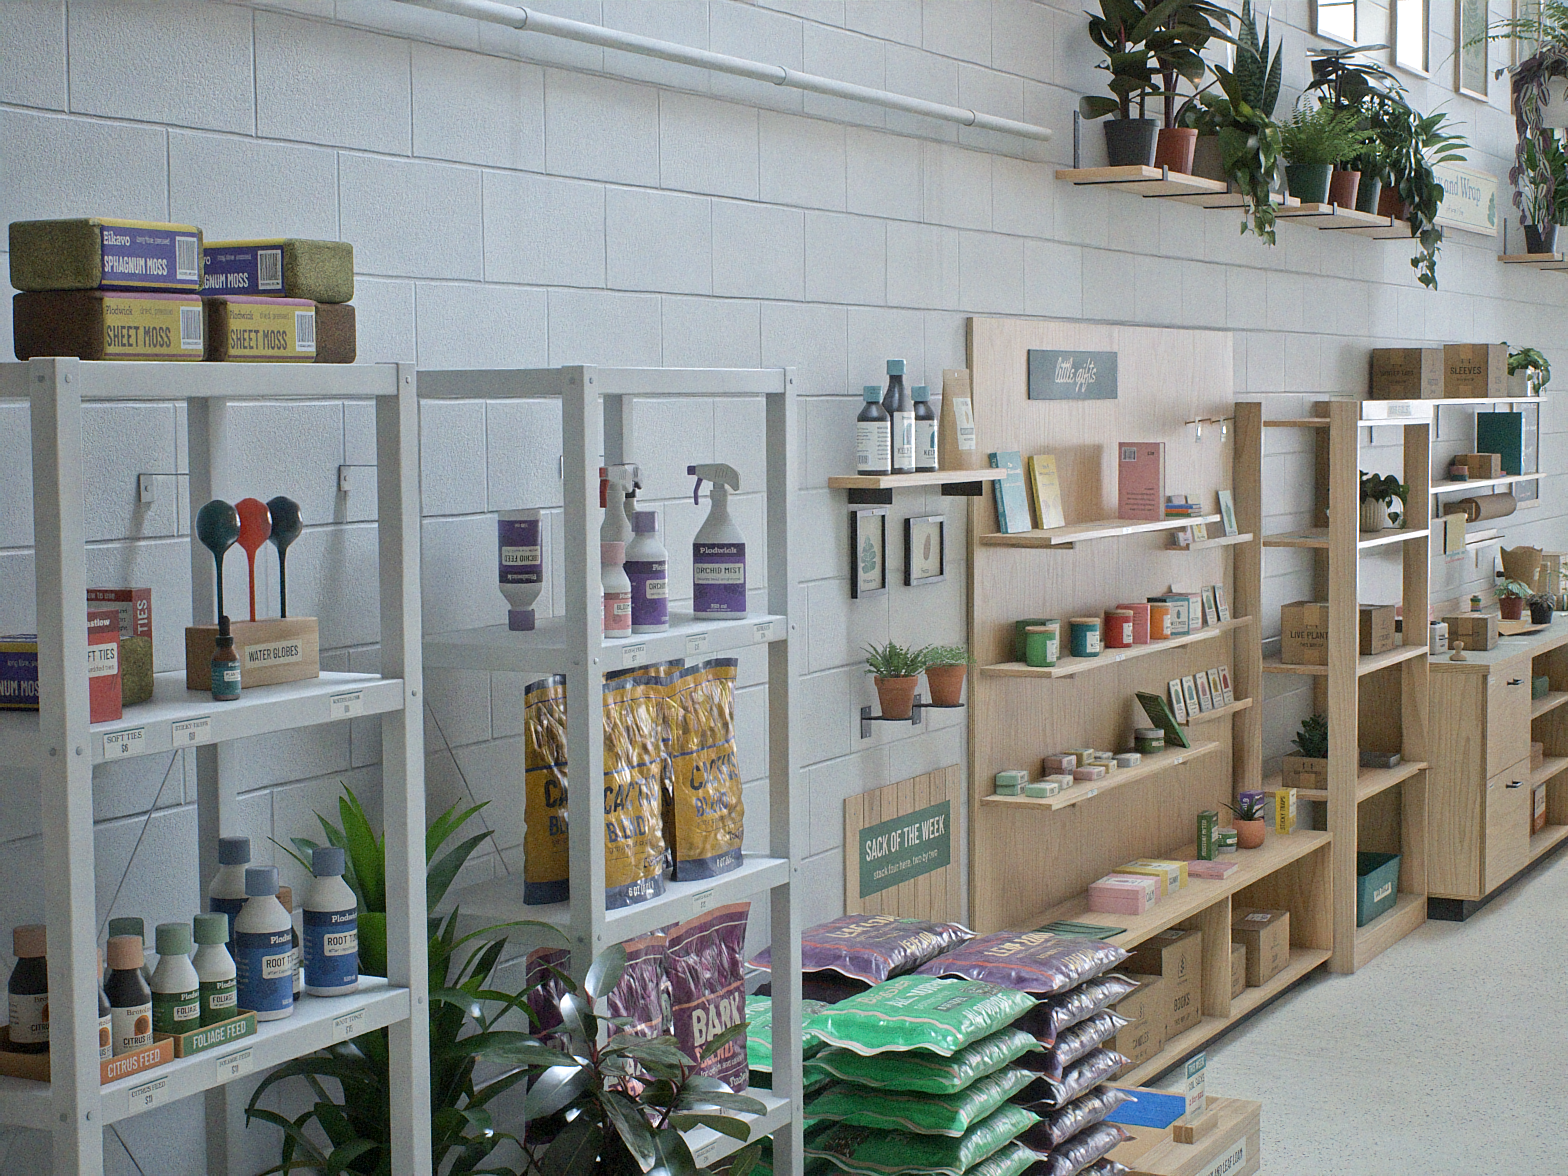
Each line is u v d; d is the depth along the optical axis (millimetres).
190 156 3894
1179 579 7760
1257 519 8217
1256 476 8208
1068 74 6942
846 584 5859
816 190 5680
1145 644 7037
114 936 3226
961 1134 4692
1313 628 8268
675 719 4404
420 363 4417
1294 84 8702
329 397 4202
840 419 5811
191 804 3934
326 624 4211
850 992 5350
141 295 3154
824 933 5486
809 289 5663
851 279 5841
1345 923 8171
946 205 6279
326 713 3453
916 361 6153
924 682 6239
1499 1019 7563
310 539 4169
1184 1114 6012
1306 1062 7097
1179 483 7738
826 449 5754
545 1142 4259
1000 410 6547
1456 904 8967
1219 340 8026
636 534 4281
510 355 4655
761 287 5471
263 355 3363
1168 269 7667
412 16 4372
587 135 4860
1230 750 8225
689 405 5219
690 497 5233
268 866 3472
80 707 3042
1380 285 9701
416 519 3614
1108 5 6841
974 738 6461
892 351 6036
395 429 3578
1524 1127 6450
